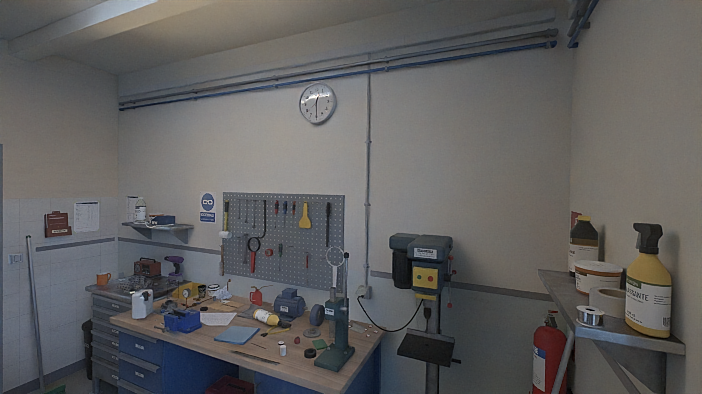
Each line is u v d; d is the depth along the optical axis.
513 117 1.741
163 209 2.985
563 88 1.642
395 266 1.836
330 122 2.224
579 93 1.498
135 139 3.159
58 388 2.620
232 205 2.594
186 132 2.846
